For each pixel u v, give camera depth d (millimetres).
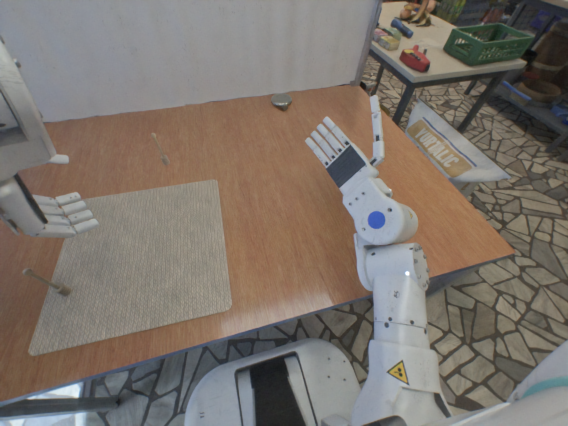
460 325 1184
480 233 622
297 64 956
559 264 1386
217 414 684
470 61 1156
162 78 869
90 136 834
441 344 1134
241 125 884
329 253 582
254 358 767
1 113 204
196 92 931
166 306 500
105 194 681
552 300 1264
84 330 471
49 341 459
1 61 191
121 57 787
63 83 801
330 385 727
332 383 730
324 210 659
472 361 1096
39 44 714
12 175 260
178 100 939
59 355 450
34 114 218
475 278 1328
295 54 927
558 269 1367
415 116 1252
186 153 789
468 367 1081
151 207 651
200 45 823
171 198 671
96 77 813
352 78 1063
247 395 712
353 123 902
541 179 1791
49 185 698
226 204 666
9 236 597
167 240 592
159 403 991
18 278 535
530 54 2147
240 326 483
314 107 963
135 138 831
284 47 891
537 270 1361
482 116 2275
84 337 464
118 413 970
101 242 586
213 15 768
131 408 980
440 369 1075
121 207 650
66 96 830
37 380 427
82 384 849
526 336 1159
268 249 586
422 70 1117
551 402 93
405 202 680
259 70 930
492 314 1217
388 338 357
